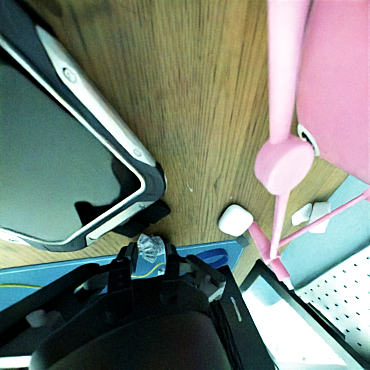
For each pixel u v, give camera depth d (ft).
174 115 0.279
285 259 1.358
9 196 0.193
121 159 0.211
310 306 0.848
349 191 0.808
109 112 0.179
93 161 0.202
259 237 0.604
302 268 1.184
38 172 0.187
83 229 0.267
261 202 0.601
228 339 0.655
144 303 0.246
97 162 0.204
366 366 0.691
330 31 0.166
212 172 0.404
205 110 0.293
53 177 0.197
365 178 0.242
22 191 0.195
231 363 0.588
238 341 0.603
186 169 0.368
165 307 0.249
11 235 0.234
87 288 0.299
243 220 0.550
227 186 0.463
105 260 0.481
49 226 0.242
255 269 1.232
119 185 0.238
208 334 0.175
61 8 0.167
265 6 0.225
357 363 0.753
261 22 0.236
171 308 0.250
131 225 0.380
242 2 0.214
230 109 0.309
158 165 0.266
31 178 0.189
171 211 0.447
